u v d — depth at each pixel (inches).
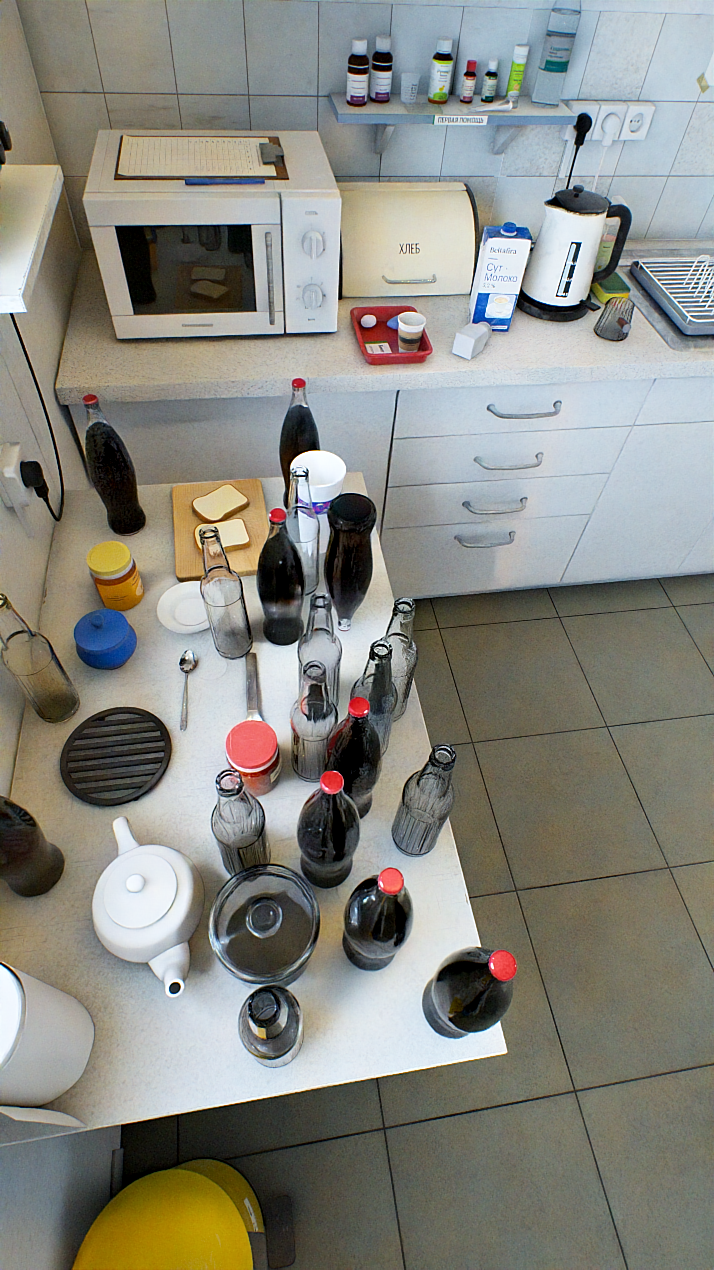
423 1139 49.80
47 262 51.37
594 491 68.16
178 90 54.26
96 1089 26.90
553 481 66.10
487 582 77.87
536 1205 47.81
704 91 60.02
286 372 51.58
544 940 58.80
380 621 42.43
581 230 53.37
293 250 48.90
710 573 87.66
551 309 58.07
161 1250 34.37
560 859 63.31
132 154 49.00
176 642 40.64
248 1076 27.41
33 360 45.57
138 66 52.68
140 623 41.39
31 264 26.06
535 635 79.82
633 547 76.73
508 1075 52.53
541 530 71.83
